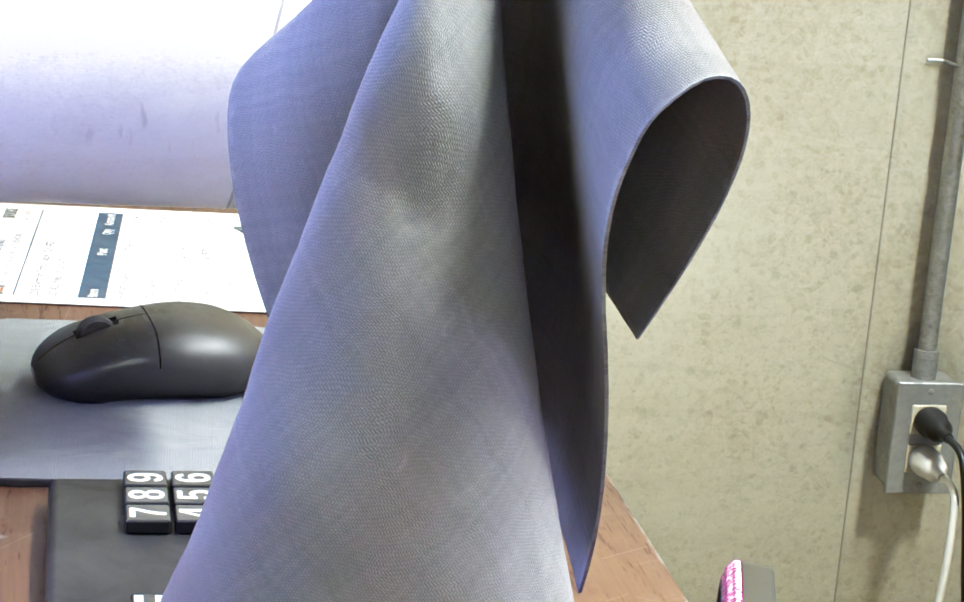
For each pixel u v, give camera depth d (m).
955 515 2.049
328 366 0.445
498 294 0.455
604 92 0.432
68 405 1.023
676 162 0.470
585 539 0.507
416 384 0.446
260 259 0.513
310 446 0.446
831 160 2.088
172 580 0.474
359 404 0.445
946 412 2.127
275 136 0.498
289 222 0.504
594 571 0.891
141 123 0.855
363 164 0.444
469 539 0.454
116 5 0.836
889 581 2.227
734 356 2.128
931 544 2.223
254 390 0.454
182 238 1.338
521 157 0.506
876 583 2.225
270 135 0.499
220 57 0.847
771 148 2.074
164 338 1.029
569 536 0.521
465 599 0.455
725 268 2.100
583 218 0.459
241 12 0.844
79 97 0.845
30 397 1.030
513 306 0.459
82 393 1.018
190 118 0.857
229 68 0.849
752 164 2.075
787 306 2.123
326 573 0.449
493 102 0.454
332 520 0.447
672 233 0.476
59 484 0.900
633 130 0.423
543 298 0.519
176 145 0.865
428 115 0.443
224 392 1.042
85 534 0.852
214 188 0.890
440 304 0.446
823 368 2.148
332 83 0.484
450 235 0.446
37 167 0.867
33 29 0.832
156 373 1.025
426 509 0.449
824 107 2.072
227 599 0.455
